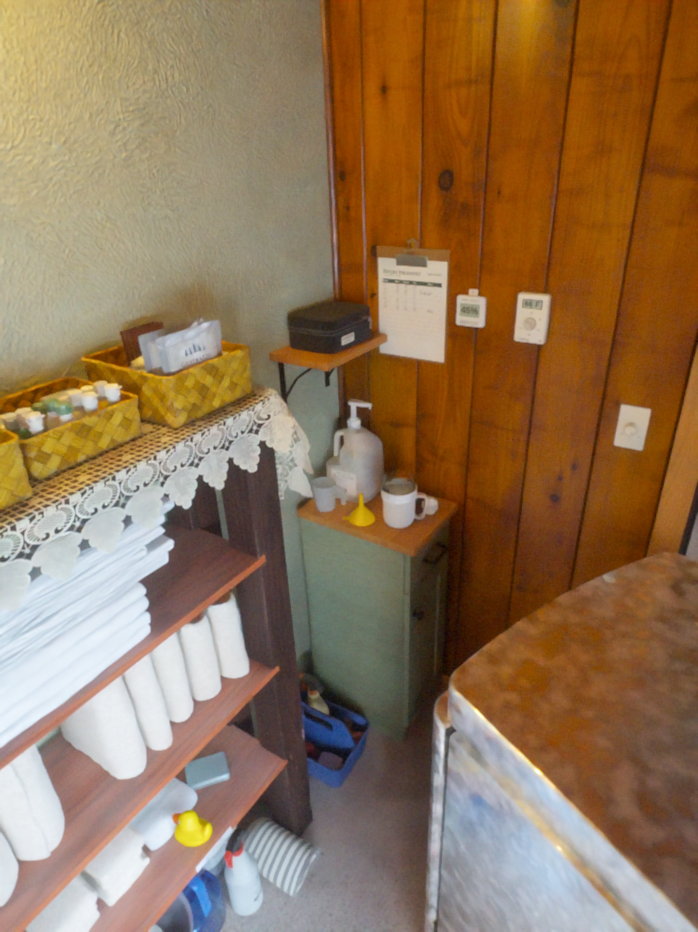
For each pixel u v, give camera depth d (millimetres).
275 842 1733
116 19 1093
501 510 1845
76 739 1265
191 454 1061
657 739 984
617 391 1508
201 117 1294
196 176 1319
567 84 1305
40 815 1058
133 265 1240
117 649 1069
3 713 913
